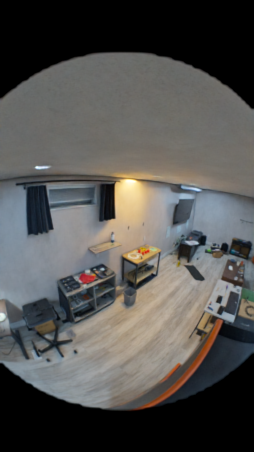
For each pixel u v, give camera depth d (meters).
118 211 2.683
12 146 0.380
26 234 1.626
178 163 0.902
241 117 0.143
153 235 3.742
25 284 1.709
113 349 1.601
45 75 0.075
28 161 0.709
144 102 0.222
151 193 3.269
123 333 1.904
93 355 1.468
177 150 0.587
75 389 0.794
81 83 0.141
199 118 0.244
